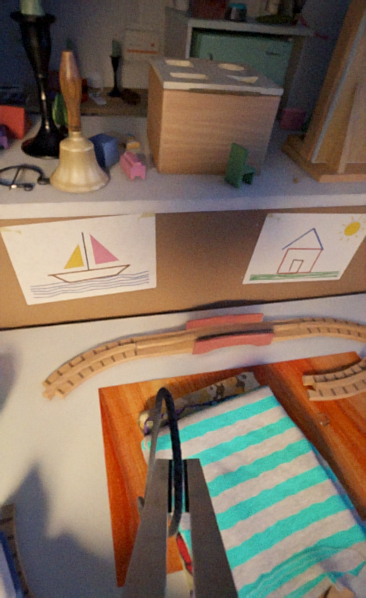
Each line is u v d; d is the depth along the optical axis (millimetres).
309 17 2041
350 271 708
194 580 117
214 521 143
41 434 468
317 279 701
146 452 424
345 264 689
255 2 1936
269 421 461
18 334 584
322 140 592
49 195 485
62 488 423
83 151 479
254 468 425
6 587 311
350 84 538
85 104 1758
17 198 472
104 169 559
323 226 608
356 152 622
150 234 540
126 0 1809
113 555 380
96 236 521
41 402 500
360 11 483
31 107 1662
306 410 528
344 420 521
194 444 426
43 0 1739
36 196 480
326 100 562
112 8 1818
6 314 585
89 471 439
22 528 390
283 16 1644
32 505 407
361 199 586
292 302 702
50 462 443
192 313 655
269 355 599
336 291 743
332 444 493
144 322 628
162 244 558
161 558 126
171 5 1864
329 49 2182
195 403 495
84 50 1912
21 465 438
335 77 539
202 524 141
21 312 590
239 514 388
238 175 538
